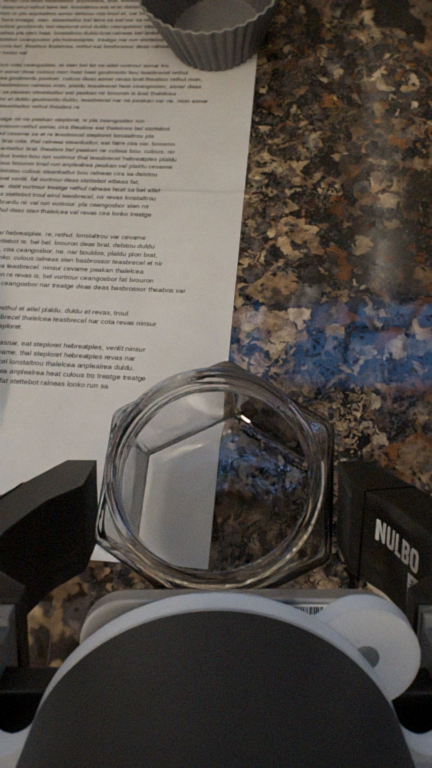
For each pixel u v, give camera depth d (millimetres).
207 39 303
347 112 317
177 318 287
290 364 276
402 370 271
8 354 289
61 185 317
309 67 329
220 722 71
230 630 88
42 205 314
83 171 319
